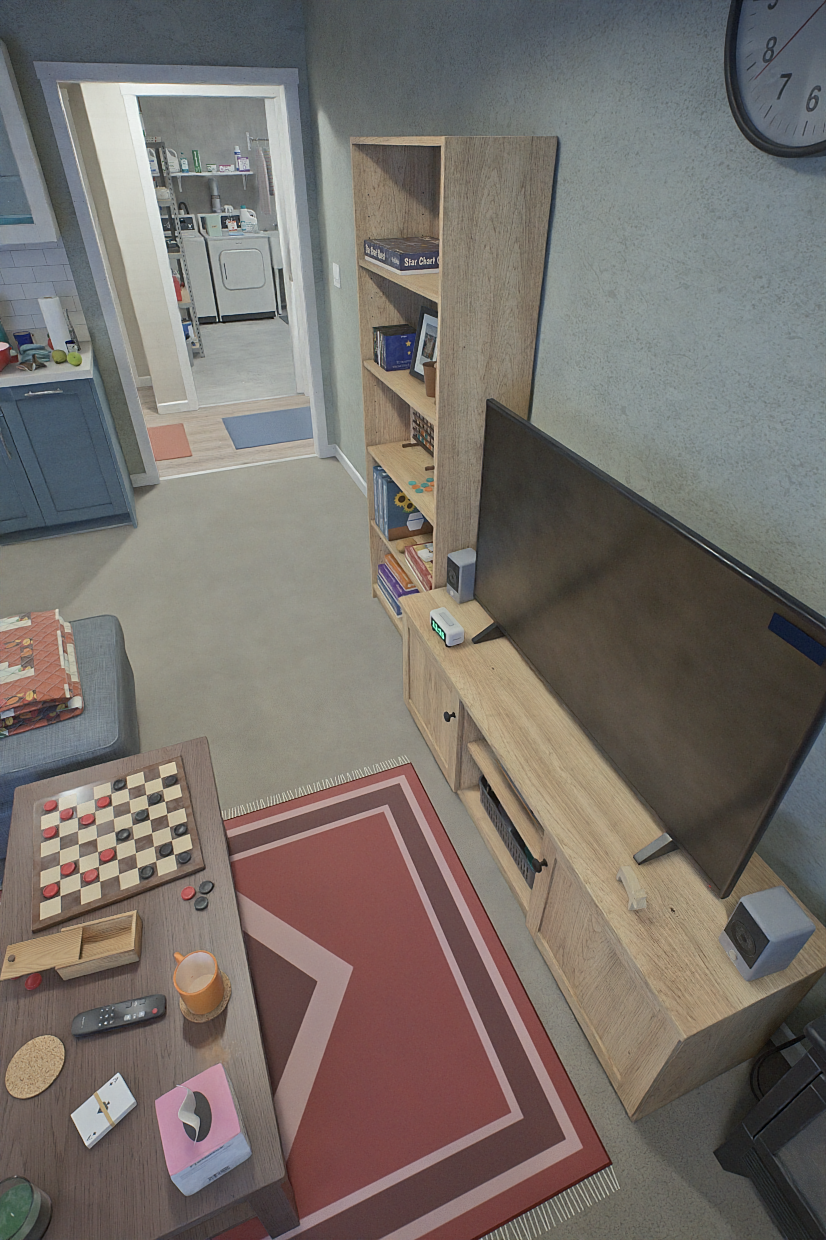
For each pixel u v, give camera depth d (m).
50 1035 1.230
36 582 3.280
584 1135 1.453
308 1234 1.324
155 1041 1.221
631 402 1.584
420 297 2.424
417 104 2.275
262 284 7.668
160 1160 1.079
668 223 1.355
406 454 2.617
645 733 1.389
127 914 1.367
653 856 1.399
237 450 4.648
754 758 1.108
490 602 1.999
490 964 1.754
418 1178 1.395
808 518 1.203
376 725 2.475
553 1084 1.532
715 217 1.245
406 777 2.266
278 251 7.762
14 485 3.368
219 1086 1.058
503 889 1.935
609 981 1.398
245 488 4.146
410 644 2.262
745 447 1.299
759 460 1.275
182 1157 0.985
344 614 3.050
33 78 2.964
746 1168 1.307
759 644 1.042
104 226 5.104
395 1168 1.408
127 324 5.539
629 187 1.434
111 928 1.376
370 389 2.554
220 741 2.413
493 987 1.707
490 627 2.004
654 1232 1.329
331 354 4.096
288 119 3.387
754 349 1.230
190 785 1.702
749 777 1.129
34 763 1.790
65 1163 1.076
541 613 1.706
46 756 1.802
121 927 1.383
